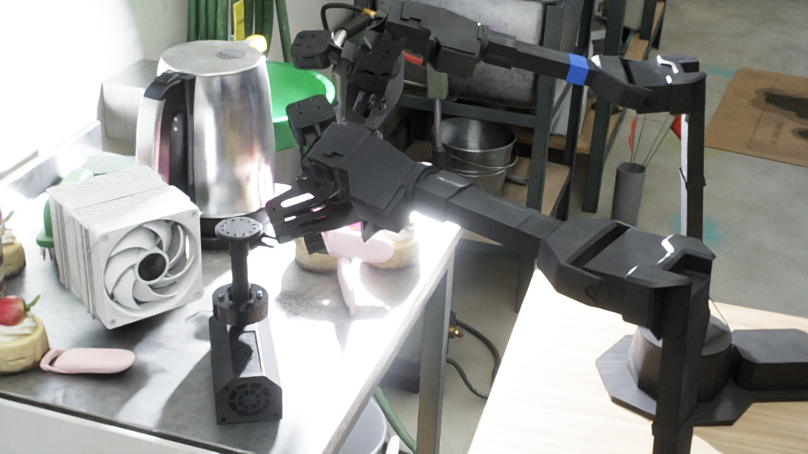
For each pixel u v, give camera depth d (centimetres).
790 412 148.1
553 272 91.5
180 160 143.3
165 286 130.9
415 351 264.2
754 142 419.6
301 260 146.6
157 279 126.9
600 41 383.4
